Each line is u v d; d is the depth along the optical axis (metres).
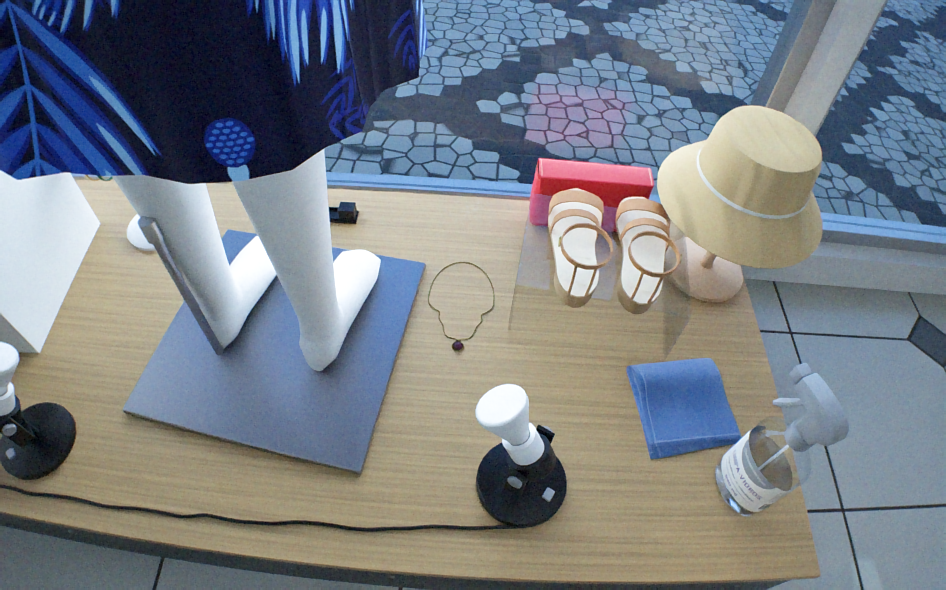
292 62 0.349
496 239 1.019
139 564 0.819
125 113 0.345
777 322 1.182
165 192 0.586
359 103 0.410
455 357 0.863
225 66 0.325
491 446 0.777
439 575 0.670
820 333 1.169
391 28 0.422
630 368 0.857
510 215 1.059
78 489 0.697
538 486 0.727
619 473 0.758
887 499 0.932
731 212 0.769
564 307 0.931
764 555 0.688
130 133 0.357
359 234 1.013
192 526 0.682
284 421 0.771
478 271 0.971
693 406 0.817
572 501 0.732
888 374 1.106
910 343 1.160
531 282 0.961
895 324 1.193
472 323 0.904
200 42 0.310
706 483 0.751
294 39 0.342
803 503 0.733
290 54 0.345
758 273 1.239
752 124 0.770
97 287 0.912
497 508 0.710
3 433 0.633
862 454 0.990
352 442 0.758
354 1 0.375
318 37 0.353
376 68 0.433
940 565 0.851
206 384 0.799
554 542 0.697
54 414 0.747
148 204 0.590
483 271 0.969
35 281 0.816
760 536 0.704
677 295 0.958
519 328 0.902
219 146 0.360
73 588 0.783
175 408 0.771
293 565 0.747
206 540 0.673
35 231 0.814
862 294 1.245
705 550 0.693
